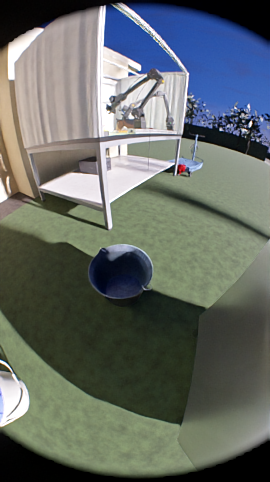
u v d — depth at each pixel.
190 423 0.218
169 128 1.585
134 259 0.831
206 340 0.431
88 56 0.357
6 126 1.095
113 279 0.896
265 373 0.129
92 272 0.693
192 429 0.189
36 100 0.668
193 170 2.567
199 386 0.315
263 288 0.237
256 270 0.281
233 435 0.080
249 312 0.260
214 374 0.279
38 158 1.546
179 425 0.270
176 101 1.604
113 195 1.245
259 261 0.276
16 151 1.305
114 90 1.742
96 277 0.732
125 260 0.857
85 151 2.226
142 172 1.768
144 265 0.780
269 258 0.240
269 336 0.168
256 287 0.264
